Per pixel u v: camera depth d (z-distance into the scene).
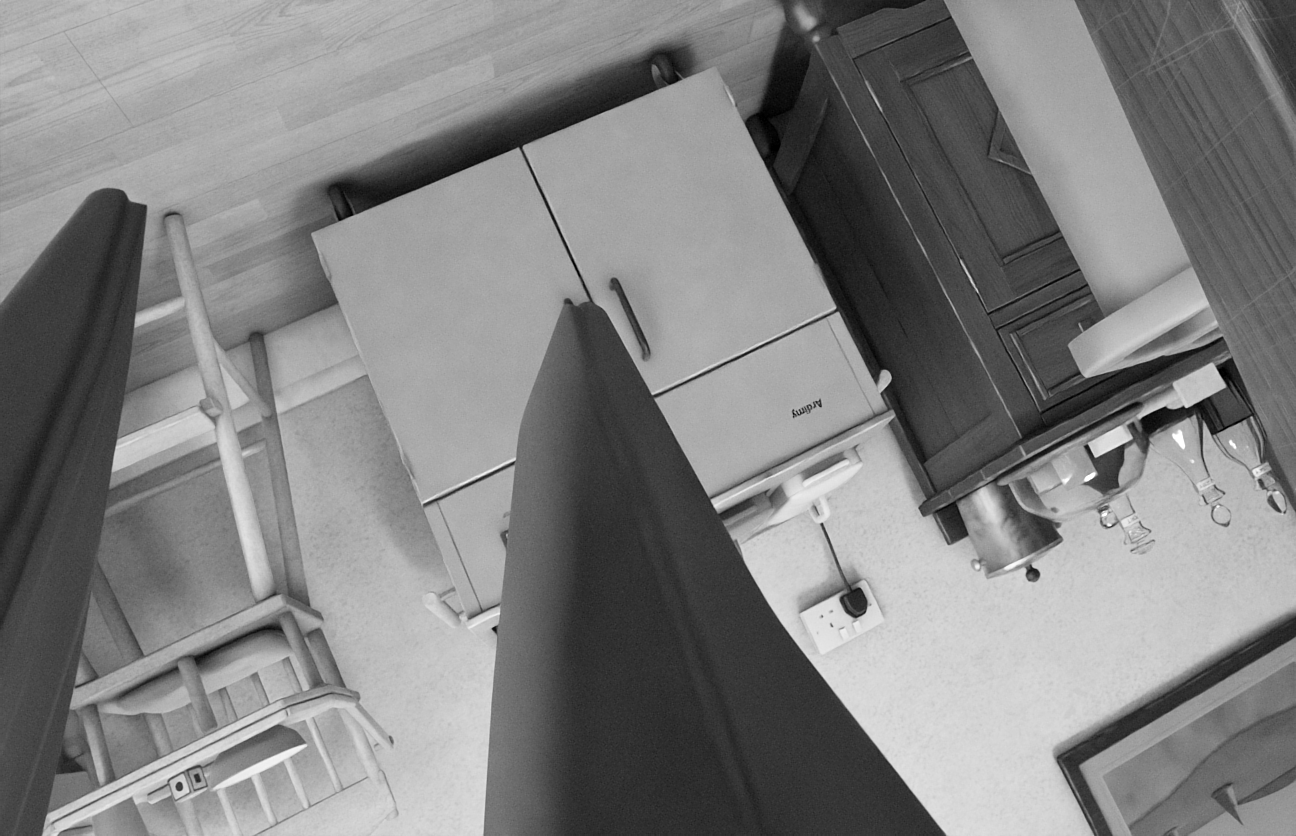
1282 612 2.149
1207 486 2.024
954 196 1.750
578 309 0.073
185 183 1.531
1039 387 1.682
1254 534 2.182
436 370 1.580
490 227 1.640
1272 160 0.169
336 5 1.352
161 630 1.944
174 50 1.290
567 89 1.791
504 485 1.554
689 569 0.056
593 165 1.680
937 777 2.011
